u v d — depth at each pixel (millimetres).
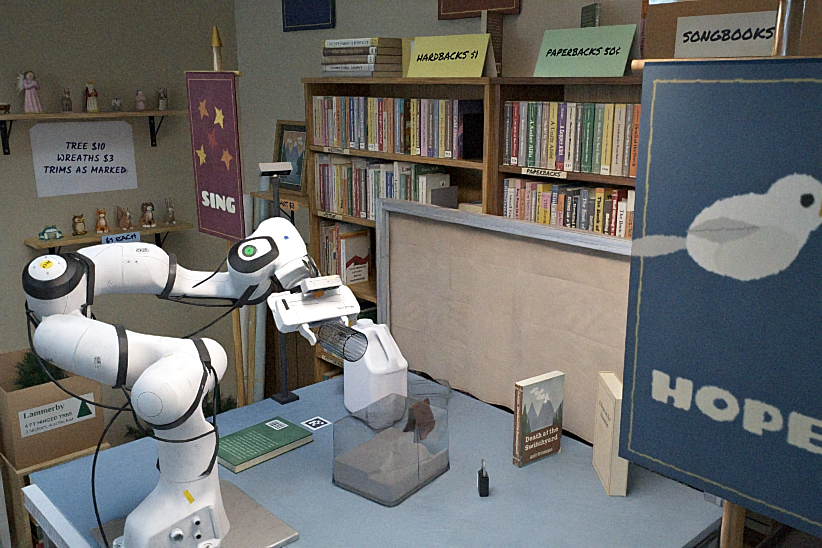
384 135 2544
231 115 2334
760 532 1838
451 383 2340
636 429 1034
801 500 887
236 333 2622
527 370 2105
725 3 1653
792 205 833
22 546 2928
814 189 814
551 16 2323
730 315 907
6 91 3015
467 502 1712
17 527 2937
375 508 1689
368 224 2662
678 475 1000
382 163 2679
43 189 3170
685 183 918
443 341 2333
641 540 1575
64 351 1468
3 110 3020
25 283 1495
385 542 1566
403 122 2469
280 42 3373
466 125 2318
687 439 980
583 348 1965
